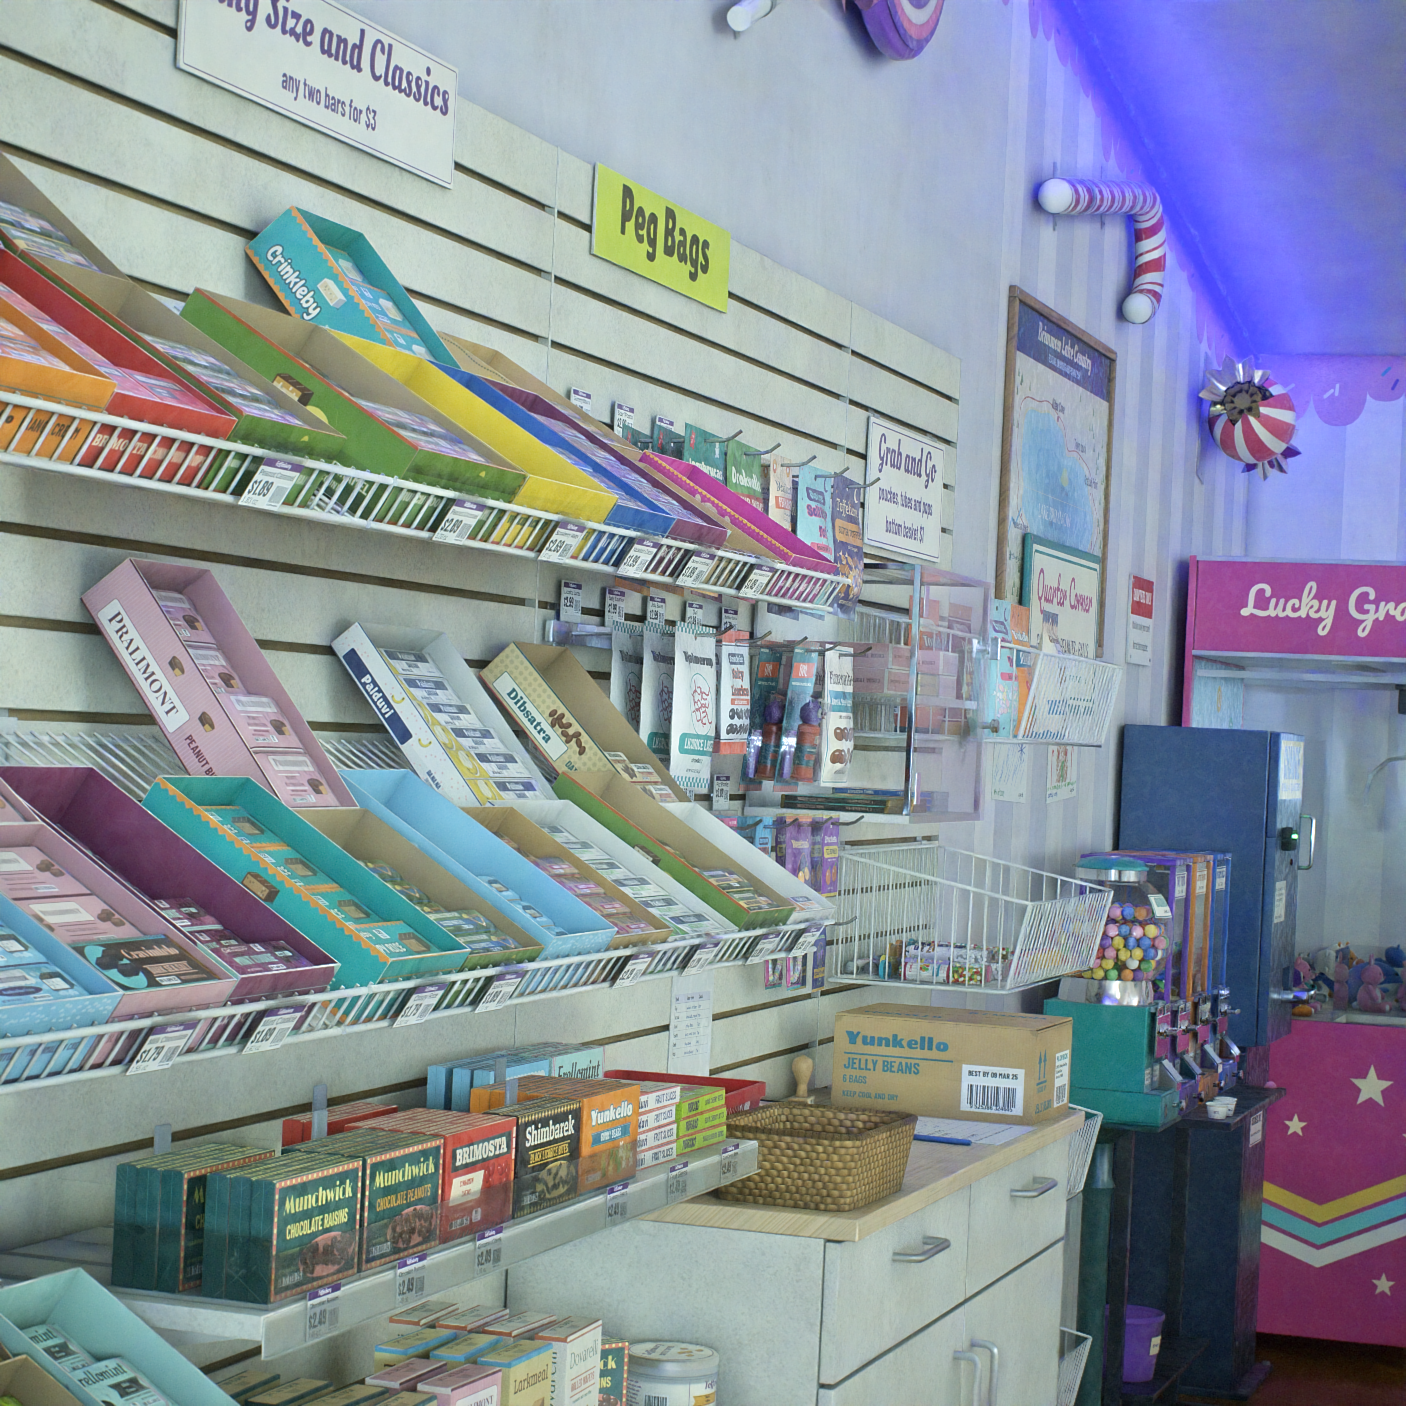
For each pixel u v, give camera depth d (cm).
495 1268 274.6
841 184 472.6
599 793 336.2
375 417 233.7
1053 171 607.9
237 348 237.7
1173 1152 684.8
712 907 316.1
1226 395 757.1
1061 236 617.0
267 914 226.0
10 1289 225.0
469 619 339.9
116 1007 194.9
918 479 512.1
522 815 299.2
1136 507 700.7
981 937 577.8
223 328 238.1
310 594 302.6
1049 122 602.9
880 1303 362.1
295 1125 270.7
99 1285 233.4
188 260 276.7
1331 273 771.5
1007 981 466.4
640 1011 397.3
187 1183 238.4
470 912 260.3
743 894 321.6
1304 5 607.0
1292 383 845.0
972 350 553.1
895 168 500.7
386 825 267.8
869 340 483.8
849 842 489.4
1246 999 678.5
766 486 392.6
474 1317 308.3
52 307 210.9
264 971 214.5
